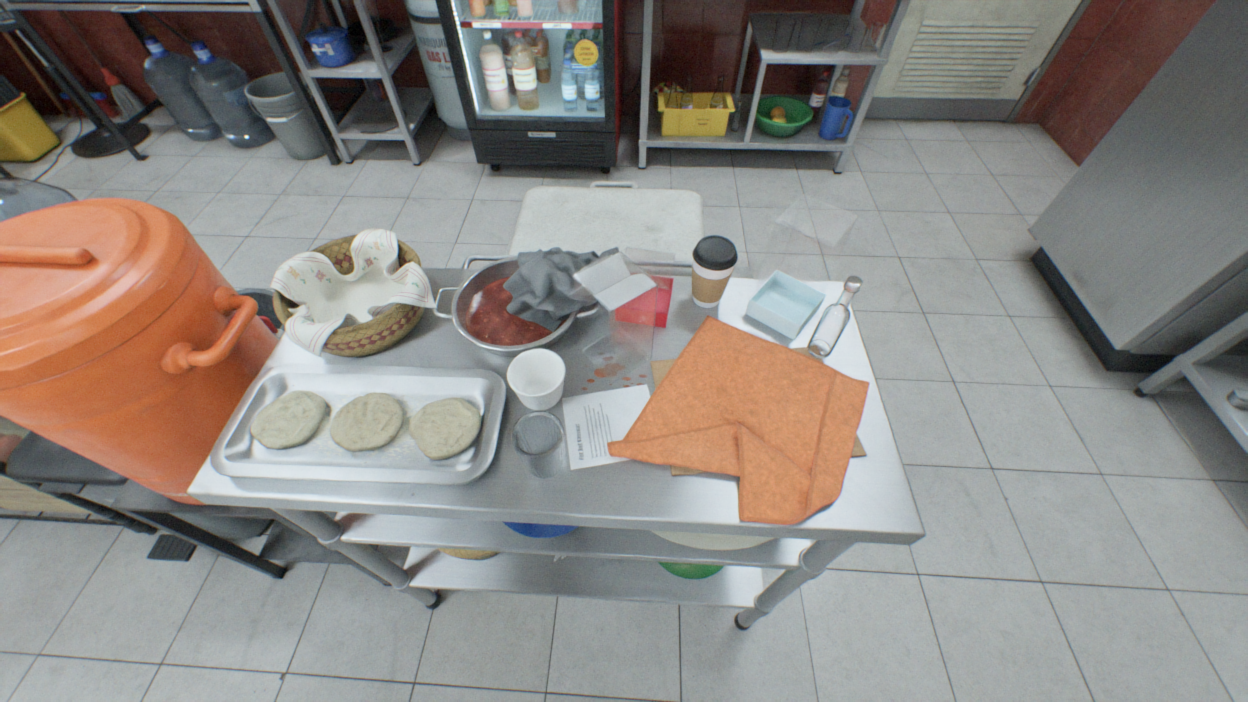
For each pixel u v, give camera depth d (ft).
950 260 6.884
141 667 4.016
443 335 2.481
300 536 4.236
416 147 8.885
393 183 8.199
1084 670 3.926
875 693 3.850
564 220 3.693
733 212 7.608
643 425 2.141
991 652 4.009
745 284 2.678
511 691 3.887
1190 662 3.951
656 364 2.338
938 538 4.568
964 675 3.916
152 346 2.165
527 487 1.984
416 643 4.098
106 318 1.989
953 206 7.635
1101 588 4.291
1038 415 5.352
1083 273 5.720
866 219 7.465
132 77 9.515
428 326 2.519
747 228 7.367
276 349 2.438
